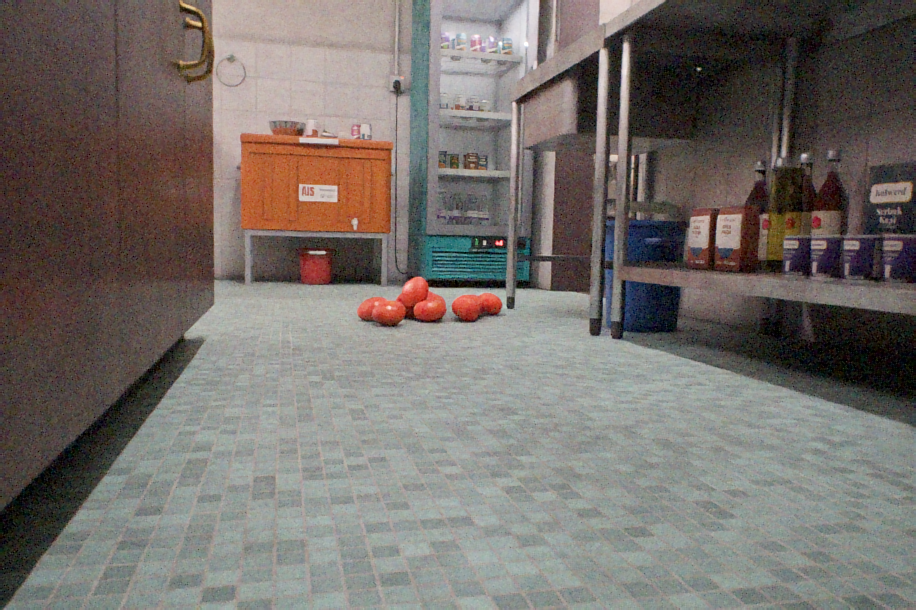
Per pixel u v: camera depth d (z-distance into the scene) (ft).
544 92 8.240
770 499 2.424
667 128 7.896
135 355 2.767
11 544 1.931
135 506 2.223
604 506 2.321
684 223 7.042
